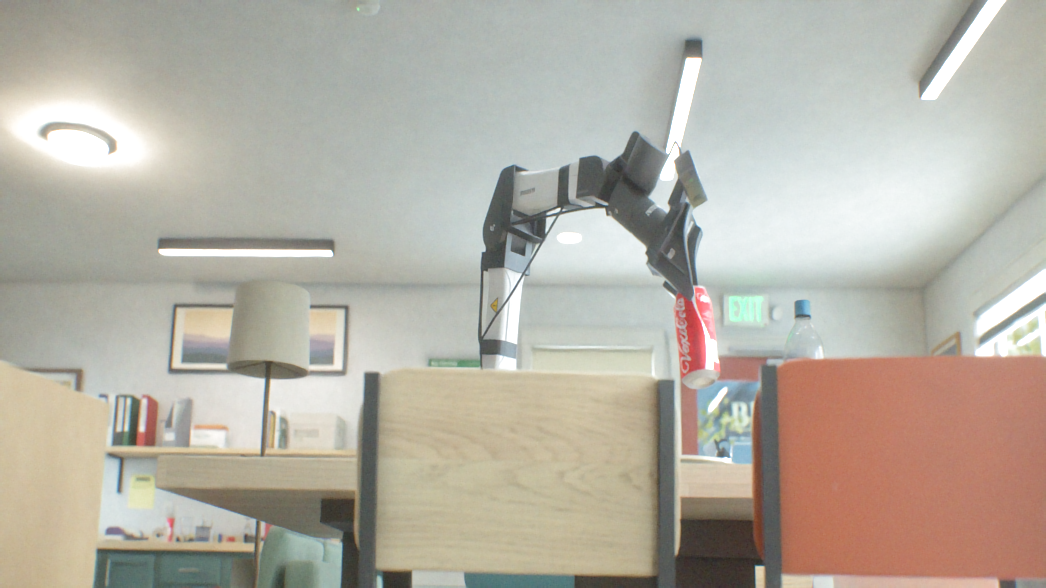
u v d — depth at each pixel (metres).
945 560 1.128
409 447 1.246
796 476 1.160
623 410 1.254
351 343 7.289
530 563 1.235
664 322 7.231
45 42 4.308
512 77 4.508
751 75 4.450
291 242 6.520
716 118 4.838
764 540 1.140
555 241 6.465
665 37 4.173
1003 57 4.268
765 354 7.126
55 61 4.456
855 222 6.056
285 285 3.778
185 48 4.331
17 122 5.026
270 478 1.454
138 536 6.800
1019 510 1.121
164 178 5.643
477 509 1.240
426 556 1.234
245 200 5.922
